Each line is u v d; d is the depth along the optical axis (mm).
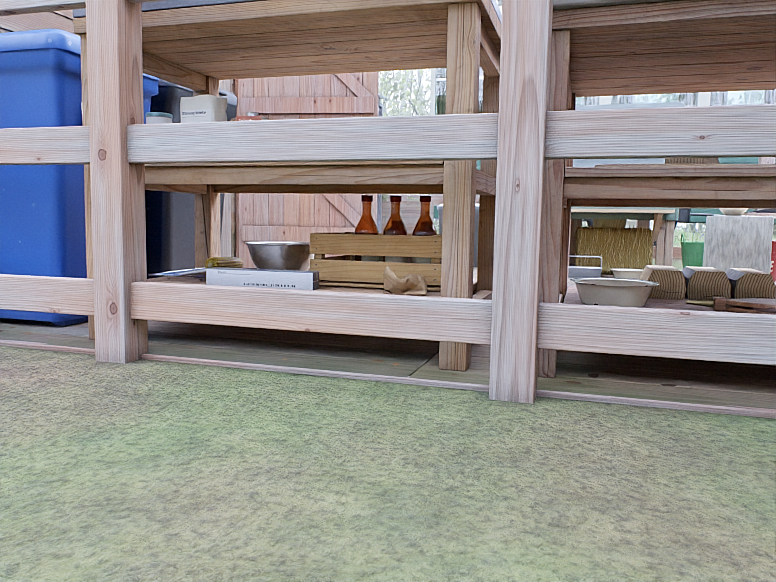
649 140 1207
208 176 1665
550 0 1223
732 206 1966
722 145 1172
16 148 1646
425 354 1694
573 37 1437
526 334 1281
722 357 1203
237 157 1463
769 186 1300
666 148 1200
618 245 4388
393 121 1349
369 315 1403
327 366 1533
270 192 2205
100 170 1546
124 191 1545
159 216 2430
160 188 2003
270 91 3778
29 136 1630
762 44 1467
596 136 1234
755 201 1947
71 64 1872
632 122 1213
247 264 3895
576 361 1642
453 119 1311
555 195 1415
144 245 1624
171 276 1930
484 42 1612
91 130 1544
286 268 1972
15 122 1914
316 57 1935
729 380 1467
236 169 1639
